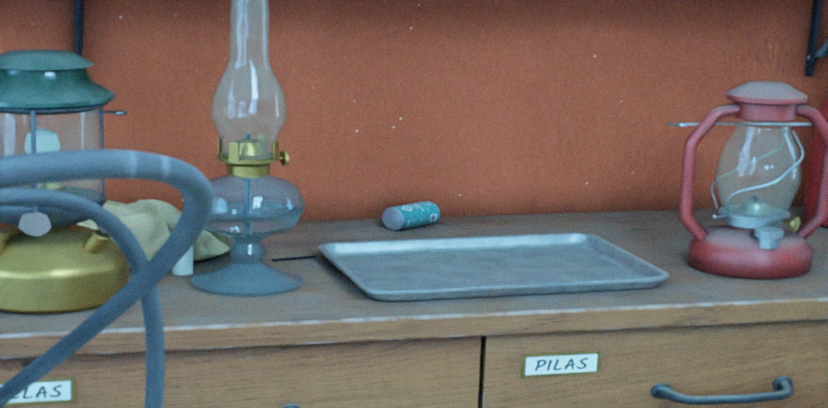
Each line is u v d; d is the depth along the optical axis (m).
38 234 1.522
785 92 1.707
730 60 2.052
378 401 1.602
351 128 1.962
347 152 1.969
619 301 1.635
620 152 2.054
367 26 1.929
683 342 1.663
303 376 1.575
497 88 1.990
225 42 1.895
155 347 0.425
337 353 1.576
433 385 1.611
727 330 1.671
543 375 1.635
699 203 2.101
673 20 2.018
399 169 1.991
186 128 1.914
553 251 1.835
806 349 1.700
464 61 1.970
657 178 2.077
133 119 1.896
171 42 1.880
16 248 1.542
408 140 1.983
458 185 2.016
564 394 1.648
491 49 1.974
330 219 1.989
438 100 1.977
